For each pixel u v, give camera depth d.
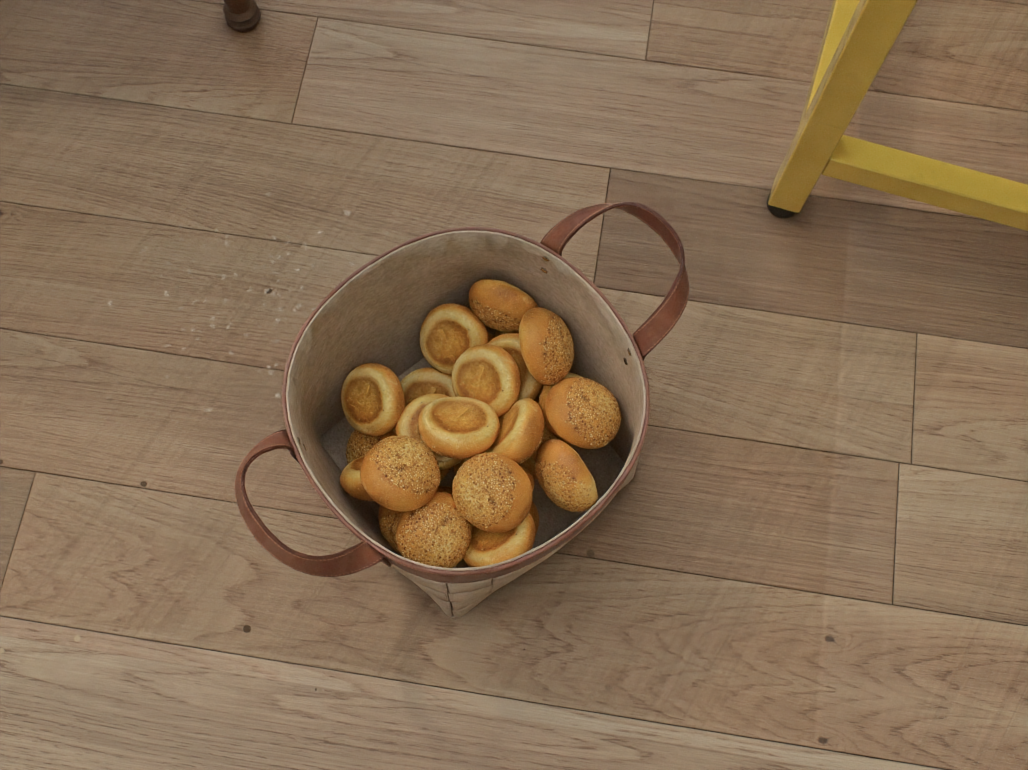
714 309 1.173
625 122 1.245
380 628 1.068
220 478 1.115
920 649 1.062
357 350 1.051
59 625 1.070
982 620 1.071
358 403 1.047
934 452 1.124
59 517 1.102
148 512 1.104
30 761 1.030
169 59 1.271
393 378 1.027
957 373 1.150
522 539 0.977
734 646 1.063
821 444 1.126
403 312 1.057
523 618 1.071
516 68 1.267
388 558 0.872
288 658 1.059
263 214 1.208
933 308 1.173
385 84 1.260
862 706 1.045
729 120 1.245
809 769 1.028
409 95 1.256
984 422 1.134
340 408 1.108
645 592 1.079
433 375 1.093
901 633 1.067
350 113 1.248
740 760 1.030
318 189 1.218
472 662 1.058
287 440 0.897
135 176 1.223
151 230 1.202
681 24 1.286
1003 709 1.045
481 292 1.030
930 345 1.160
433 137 1.238
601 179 1.222
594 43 1.278
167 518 1.102
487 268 1.037
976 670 1.056
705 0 1.296
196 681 1.052
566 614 1.072
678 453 1.123
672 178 1.222
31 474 1.117
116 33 1.282
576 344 1.052
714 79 1.262
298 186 1.219
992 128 1.242
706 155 1.231
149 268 1.188
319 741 1.035
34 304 1.175
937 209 1.210
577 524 0.877
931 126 1.243
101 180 1.221
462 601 0.991
